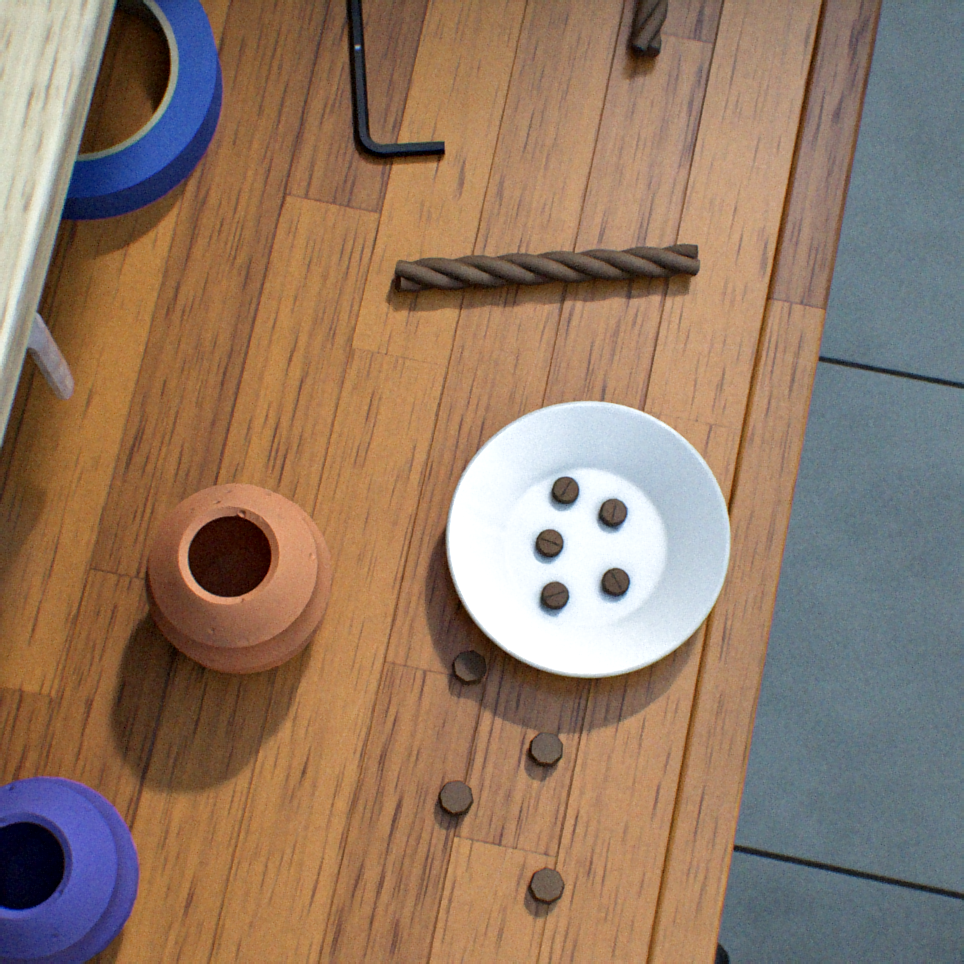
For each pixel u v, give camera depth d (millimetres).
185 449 914
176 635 848
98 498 909
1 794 816
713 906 872
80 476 911
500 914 870
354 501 909
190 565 883
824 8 963
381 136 947
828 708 1797
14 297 561
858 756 1788
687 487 893
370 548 905
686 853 876
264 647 843
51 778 840
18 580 901
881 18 1941
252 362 923
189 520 829
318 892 872
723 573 877
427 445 915
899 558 1827
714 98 952
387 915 870
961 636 1812
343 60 955
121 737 886
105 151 918
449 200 941
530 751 879
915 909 1760
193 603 823
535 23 960
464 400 920
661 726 888
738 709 890
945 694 1801
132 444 914
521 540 898
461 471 913
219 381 921
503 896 872
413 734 887
